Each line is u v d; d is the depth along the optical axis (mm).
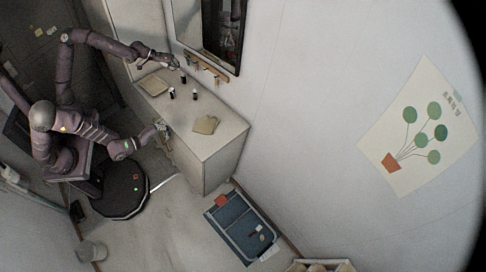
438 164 189
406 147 304
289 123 765
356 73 373
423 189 260
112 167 1690
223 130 1027
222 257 1475
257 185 1400
